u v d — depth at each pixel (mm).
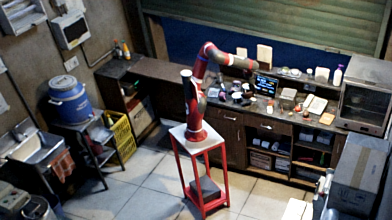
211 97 3798
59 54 3484
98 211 3923
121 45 4245
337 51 3685
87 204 3973
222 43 6485
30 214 2951
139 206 4005
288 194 4271
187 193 3992
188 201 4098
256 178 4402
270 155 4200
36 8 3102
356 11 3401
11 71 3081
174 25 6793
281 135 4122
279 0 3520
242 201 4153
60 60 3511
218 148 4206
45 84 3424
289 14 3584
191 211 4010
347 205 1908
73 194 4049
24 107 3281
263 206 4127
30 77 3260
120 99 4105
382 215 1547
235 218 3990
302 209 2987
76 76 3743
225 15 3767
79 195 4045
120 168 4352
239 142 4046
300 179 4301
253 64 3248
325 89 3875
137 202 4039
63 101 3345
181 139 3358
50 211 3050
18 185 3430
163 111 4728
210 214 4001
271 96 3875
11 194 2866
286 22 3646
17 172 3349
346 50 3663
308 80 3758
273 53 6377
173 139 3500
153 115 4814
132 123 4437
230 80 4029
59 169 3312
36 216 3225
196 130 3298
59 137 3386
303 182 4273
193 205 4066
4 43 2965
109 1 3901
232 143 4087
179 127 3466
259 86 3830
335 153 3777
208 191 3873
